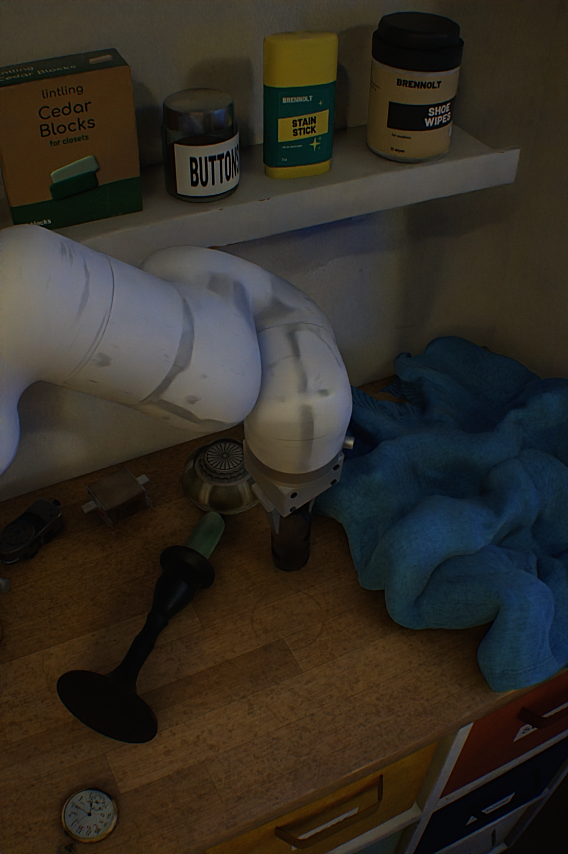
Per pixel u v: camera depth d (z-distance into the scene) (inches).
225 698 28.50
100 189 24.74
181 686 28.80
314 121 26.55
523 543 33.80
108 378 17.46
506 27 31.39
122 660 27.45
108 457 36.60
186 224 24.46
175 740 27.22
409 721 27.94
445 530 30.25
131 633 30.38
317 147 27.27
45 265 15.64
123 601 31.44
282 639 30.38
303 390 21.36
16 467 34.43
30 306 15.49
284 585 32.22
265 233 26.03
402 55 26.12
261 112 29.14
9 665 29.09
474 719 28.78
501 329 43.15
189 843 24.53
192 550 30.57
